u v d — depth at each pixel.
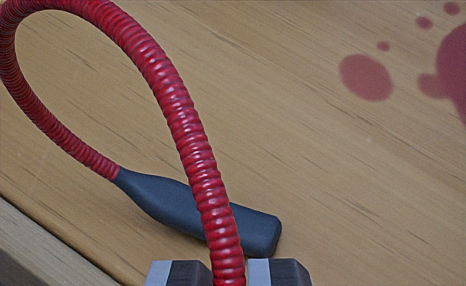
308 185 0.275
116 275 0.266
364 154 0.280
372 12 0.307
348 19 0.307
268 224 0.259
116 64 0.304
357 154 0.280
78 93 0.299
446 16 0.304
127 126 0.291
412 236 0.265
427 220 0.267
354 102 0.289
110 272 0.267
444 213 0.268
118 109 0.294
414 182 0.273
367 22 0.305
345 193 0.273
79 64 0.305
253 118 0.289
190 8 0.314
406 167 0.276
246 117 0.289
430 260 0.260
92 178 0.282
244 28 0.308
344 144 0.282
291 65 0.299
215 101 0.293
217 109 0.292
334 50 0.300
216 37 0.307
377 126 0.284
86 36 0.311
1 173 0.285
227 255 0.146
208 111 0.292
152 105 0.294
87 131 0.291
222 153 0.283
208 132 0.288
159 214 0.258
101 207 0.276
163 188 0.260
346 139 0.283
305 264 0.262
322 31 0.305
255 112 0.290
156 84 0.152
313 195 0.274
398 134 0.282
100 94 0.298
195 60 0.302
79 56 0.306
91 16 0.165
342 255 0.263
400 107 0.287
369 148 0.281
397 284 0.257
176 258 0.266
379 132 0.283
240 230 0.258
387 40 0.301
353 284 0.258
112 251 0.269
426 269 0.259
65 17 0.315
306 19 0.308
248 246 0.257
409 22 0.304
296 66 0.298
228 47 0.304
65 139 0.249
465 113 0.284
